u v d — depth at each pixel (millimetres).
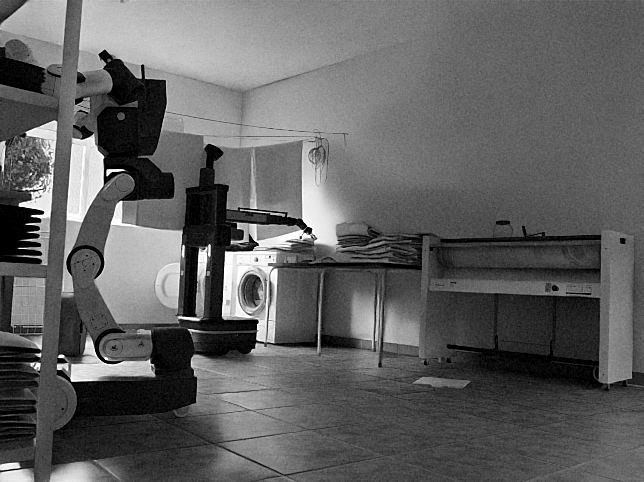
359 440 2292
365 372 4133
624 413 3017
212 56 6124
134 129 2517
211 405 2816
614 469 2024
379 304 5399
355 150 5896
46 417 1309
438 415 2809
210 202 5079
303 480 1793
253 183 5842
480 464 2033
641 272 4012
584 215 4306
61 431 2219
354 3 4841
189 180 5192
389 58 5678
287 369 4116
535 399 3333
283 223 5262
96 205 2479
